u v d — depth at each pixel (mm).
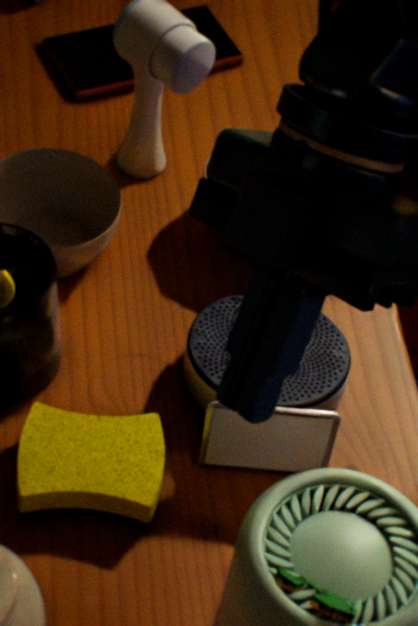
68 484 817
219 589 814
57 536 824
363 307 606
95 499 821
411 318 2142
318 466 866
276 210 606
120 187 1025
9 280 812
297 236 613
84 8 1160
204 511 848
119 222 1001
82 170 978
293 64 1144
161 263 979
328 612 674
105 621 792
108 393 898
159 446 842
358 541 710
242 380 670
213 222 656
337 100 606
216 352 883
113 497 816
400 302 636
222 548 832
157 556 823
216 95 1106
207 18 1153
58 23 1142
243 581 695
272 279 652
